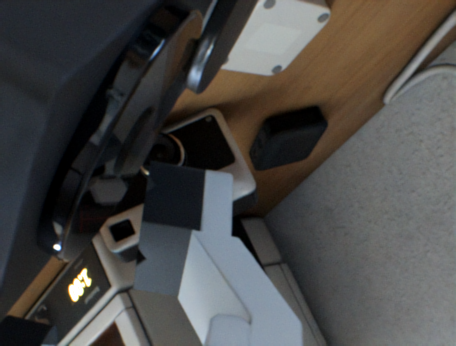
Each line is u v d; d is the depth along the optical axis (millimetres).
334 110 558
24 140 77
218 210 112
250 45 404
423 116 575
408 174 594
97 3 83
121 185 120
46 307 616
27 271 106
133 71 88
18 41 72
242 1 138
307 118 528
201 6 126
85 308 570
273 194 669
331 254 668
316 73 490
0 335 76
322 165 657
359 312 656
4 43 71
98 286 551
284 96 500
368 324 651
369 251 636
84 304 571
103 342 651
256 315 98
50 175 87
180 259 113
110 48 82
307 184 674
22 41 73
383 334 641
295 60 461
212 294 107
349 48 478
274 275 659
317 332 661
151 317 543
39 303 627
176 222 108
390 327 634
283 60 436
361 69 515
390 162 605
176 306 564
